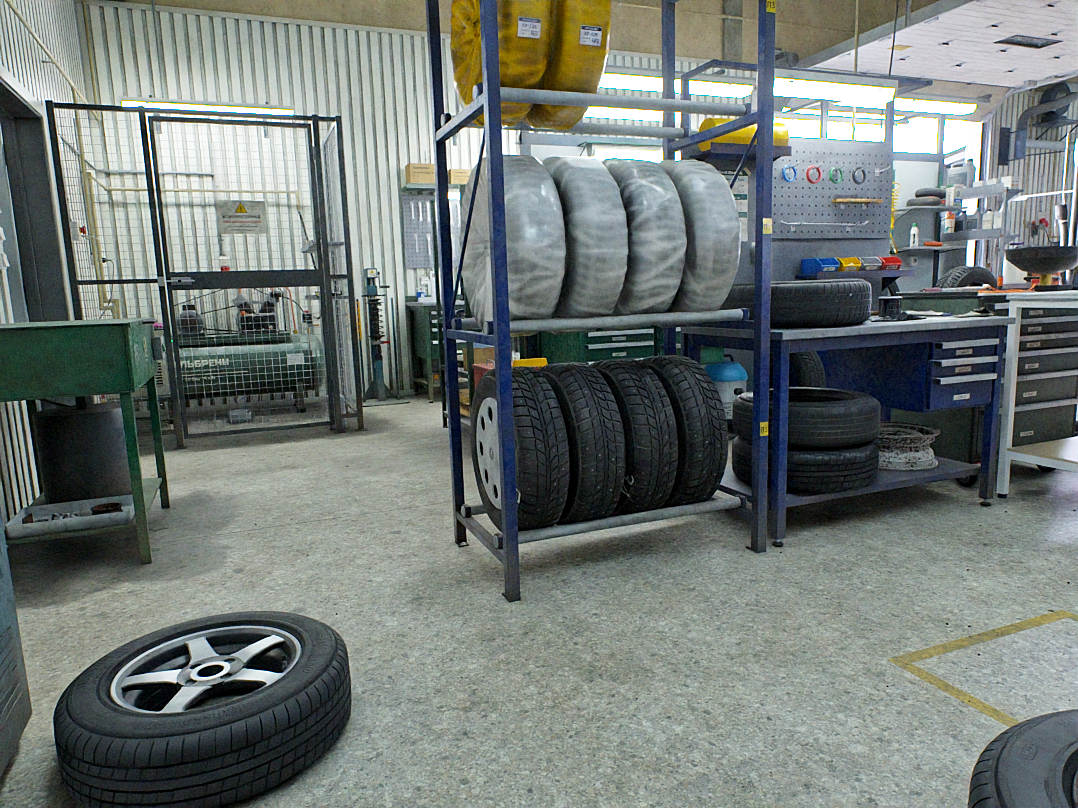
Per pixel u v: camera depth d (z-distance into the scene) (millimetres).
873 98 3141
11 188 4326
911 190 5828
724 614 2201
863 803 1387
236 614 1877
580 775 1495
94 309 5391
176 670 1648
